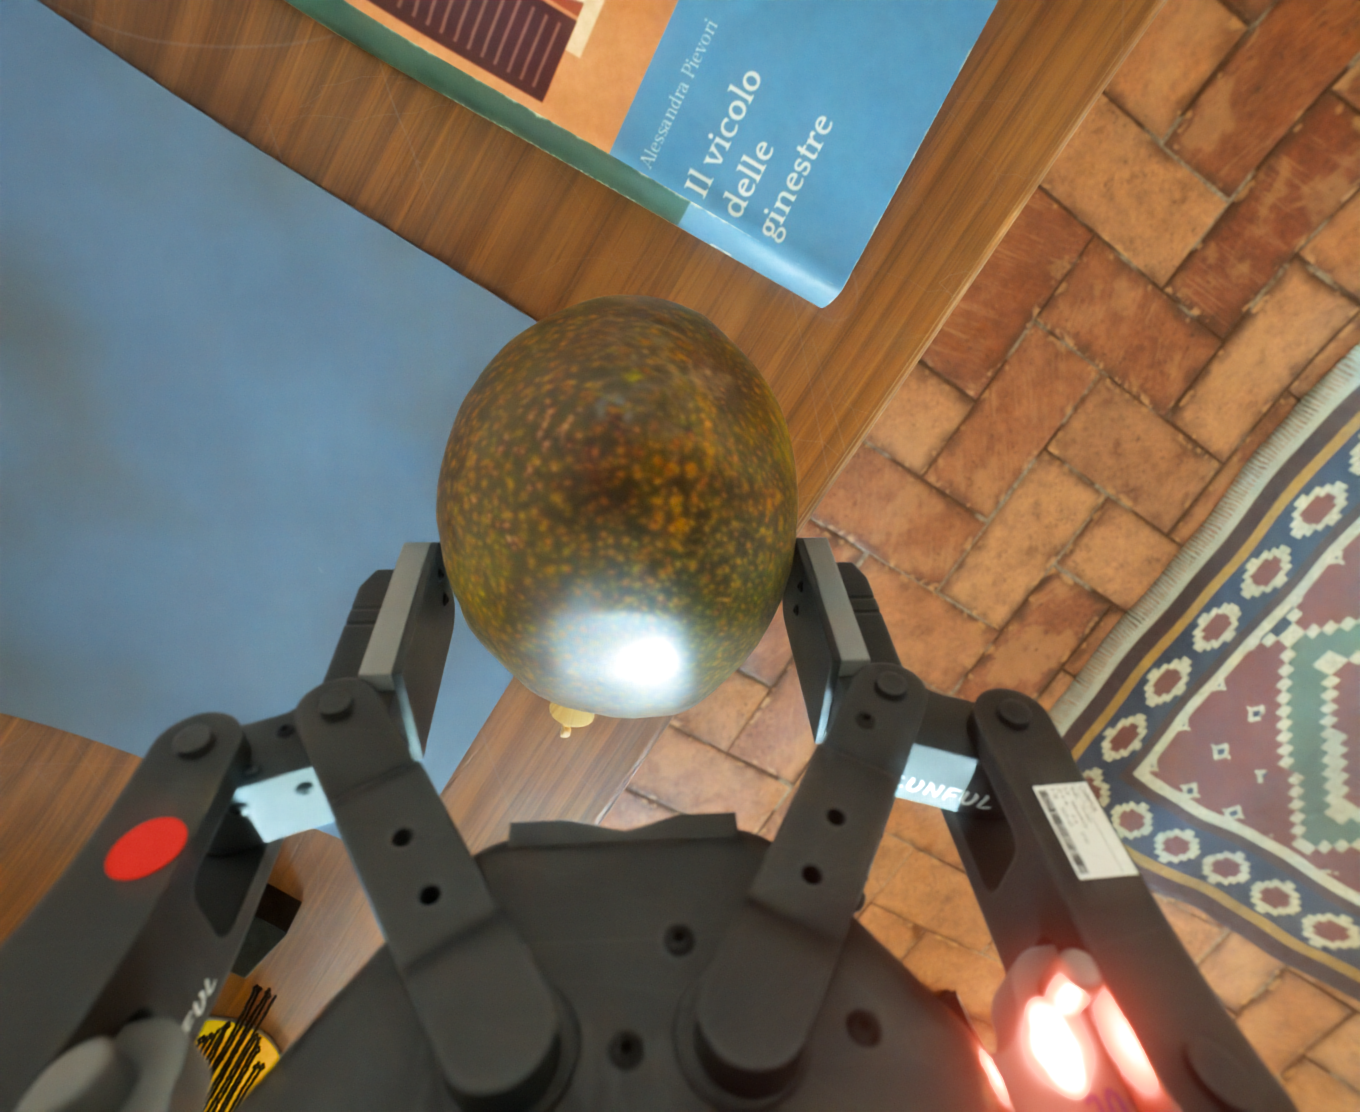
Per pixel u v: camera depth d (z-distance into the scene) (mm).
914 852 1412
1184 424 1205
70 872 98
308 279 284
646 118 254
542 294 298
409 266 286
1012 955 114
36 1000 89
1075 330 1142
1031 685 1325
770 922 90
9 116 264
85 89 262
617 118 254
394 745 115
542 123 253
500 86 247
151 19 262
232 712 334
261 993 387
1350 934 1556
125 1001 92
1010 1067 92
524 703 351
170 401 293
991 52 287
